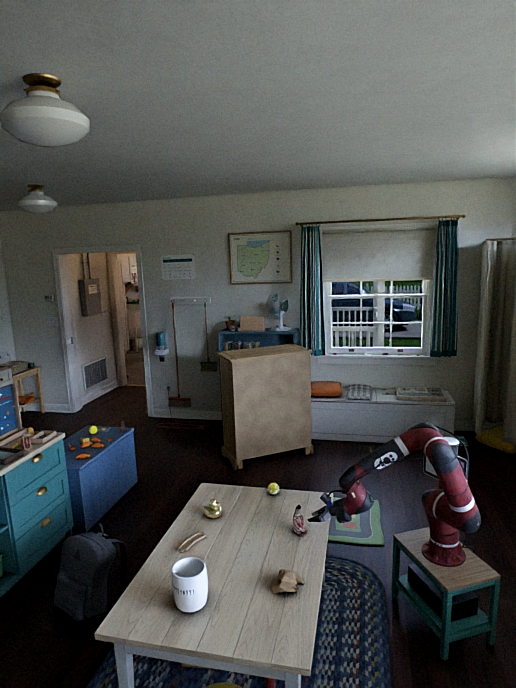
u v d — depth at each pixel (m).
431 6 1.317
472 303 4.709
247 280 5.172
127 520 3.438
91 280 6.383
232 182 4.286
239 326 5.291
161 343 5.435
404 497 3.628
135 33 1.423
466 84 1.949
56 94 1.747
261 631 1.670
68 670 2.152
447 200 4.583
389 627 2.350
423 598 2.333
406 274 4.766
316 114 2.318
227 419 4.344
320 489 3.807
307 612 1.754
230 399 4.195
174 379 5.617
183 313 5.433
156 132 2.539
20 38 1.417
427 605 2.291
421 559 2.260
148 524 3.377
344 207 4.815
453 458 1.868
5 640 2.336
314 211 4.889
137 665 2.167
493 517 3.297
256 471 4.175
